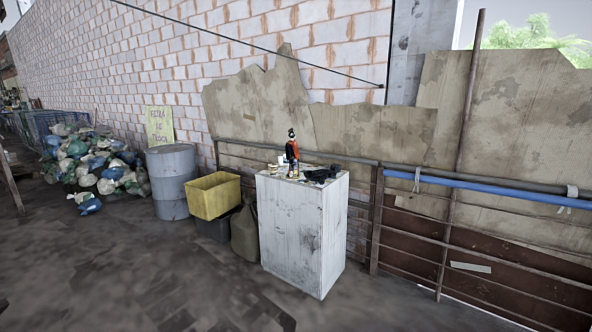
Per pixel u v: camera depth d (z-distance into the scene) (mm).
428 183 1695
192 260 2320
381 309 1755
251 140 2641
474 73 1387
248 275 2113
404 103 1714
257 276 2098
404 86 1690
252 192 2929
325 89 2052
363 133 1889
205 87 2901
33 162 5924
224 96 2737
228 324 1673
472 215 1589
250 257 2241
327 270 1845
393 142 1770
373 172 1896
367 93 1853
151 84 3775
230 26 2525
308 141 2201
